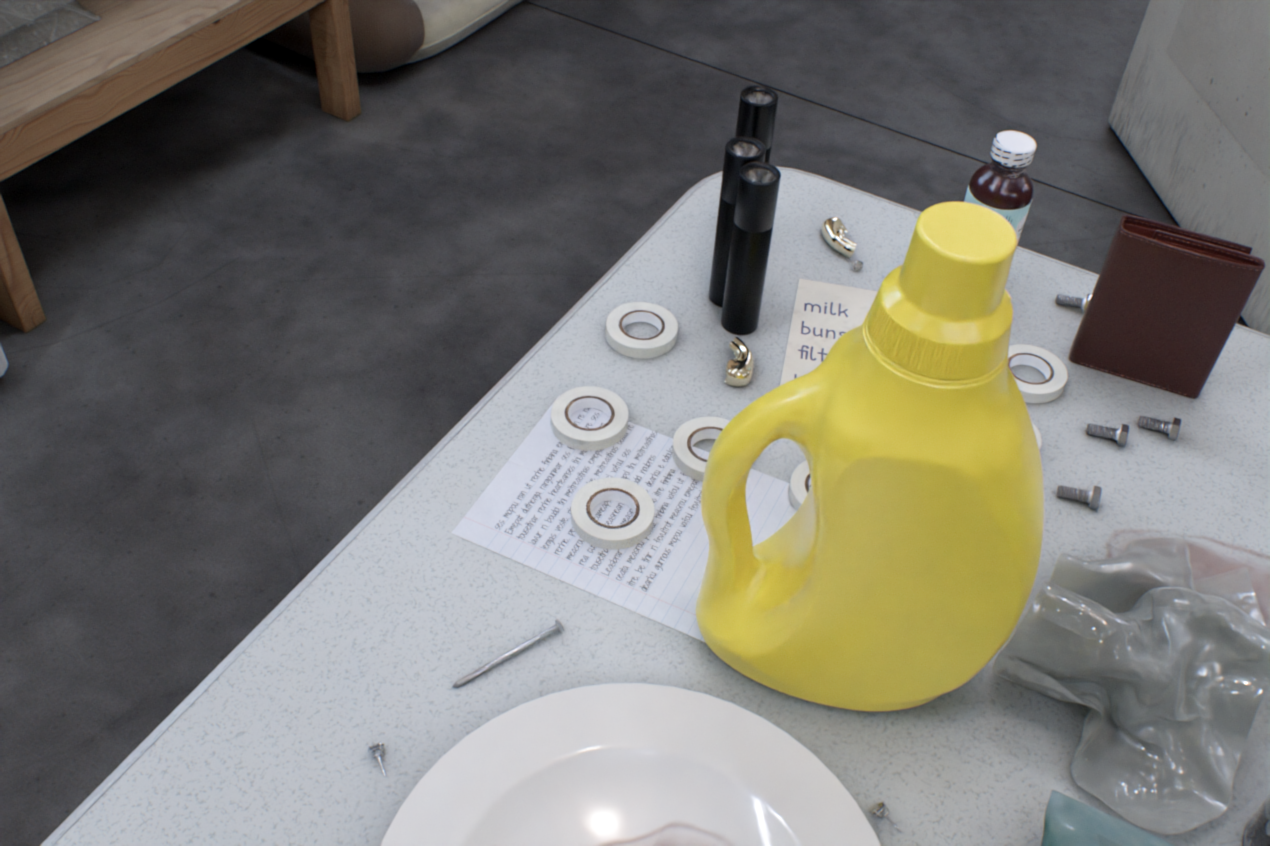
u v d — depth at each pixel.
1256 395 0.822
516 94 2.435
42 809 1.357
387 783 0.597
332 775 0.598
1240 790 0.617
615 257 2.089
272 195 2.164
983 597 0.562
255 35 2.058
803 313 0.857
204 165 2.216
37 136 1.774
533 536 0.707
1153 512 0.744
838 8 2.752
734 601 0.630
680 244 0.906
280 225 2.105
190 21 1.943
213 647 1.513
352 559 0.690
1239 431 0.797
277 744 0.608
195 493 1.682
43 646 1.502
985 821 0.598
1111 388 0.820
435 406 1.821
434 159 2.265
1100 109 2.504
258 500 1.679
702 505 0.595
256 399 1.813
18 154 1.759
